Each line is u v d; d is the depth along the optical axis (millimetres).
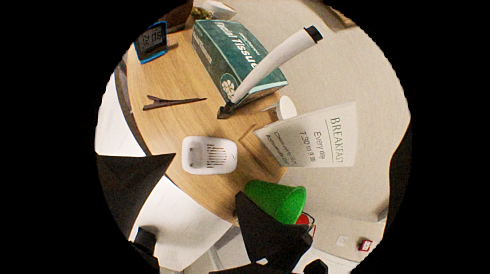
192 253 101
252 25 112
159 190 105
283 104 151
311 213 587
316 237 366
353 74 76
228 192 155
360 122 123
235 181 164
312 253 254
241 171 171
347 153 81
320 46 84
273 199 98
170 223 100
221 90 136
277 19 72
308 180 444
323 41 69
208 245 139
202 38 67
